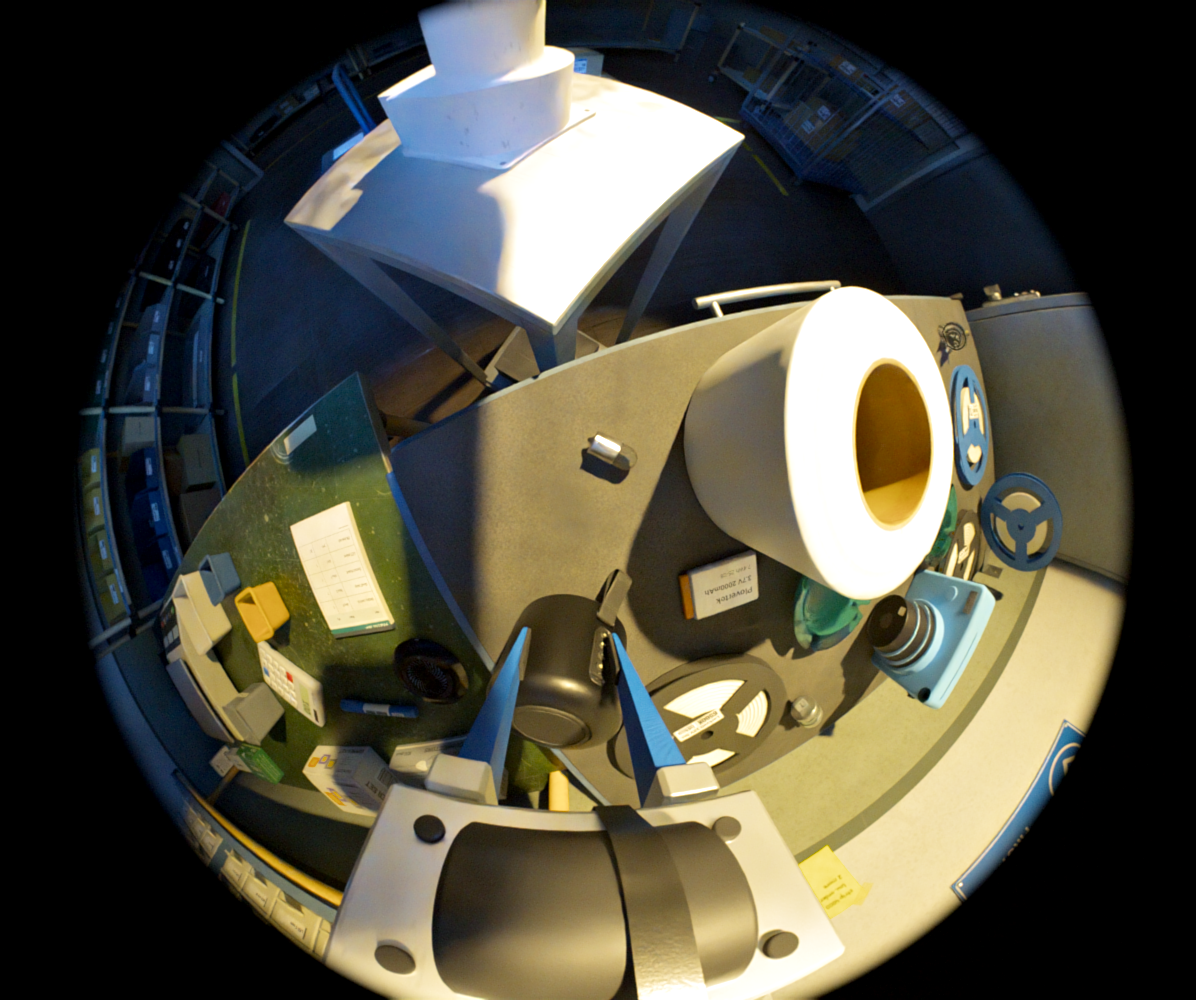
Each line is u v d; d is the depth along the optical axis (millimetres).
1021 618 162
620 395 189
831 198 987
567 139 133
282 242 706
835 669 256
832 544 104
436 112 70
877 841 108
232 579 238
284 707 294
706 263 1040
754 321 188
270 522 253
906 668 190
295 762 317
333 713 303
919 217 642
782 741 267
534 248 153
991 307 159
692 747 228
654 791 61
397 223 135
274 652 271
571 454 192
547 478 193
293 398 934
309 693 275
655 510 203
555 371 202
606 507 200
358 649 292
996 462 275
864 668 265
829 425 95
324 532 258
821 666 251
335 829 253
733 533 185
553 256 156
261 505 247
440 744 312
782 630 234
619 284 1030
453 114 75
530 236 151
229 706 185
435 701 306
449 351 602
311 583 265
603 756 238
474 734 71
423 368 1008
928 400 100
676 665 226
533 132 114
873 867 81
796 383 92
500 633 207
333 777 243
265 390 893
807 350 90
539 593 205
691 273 1044
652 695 228
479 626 204
